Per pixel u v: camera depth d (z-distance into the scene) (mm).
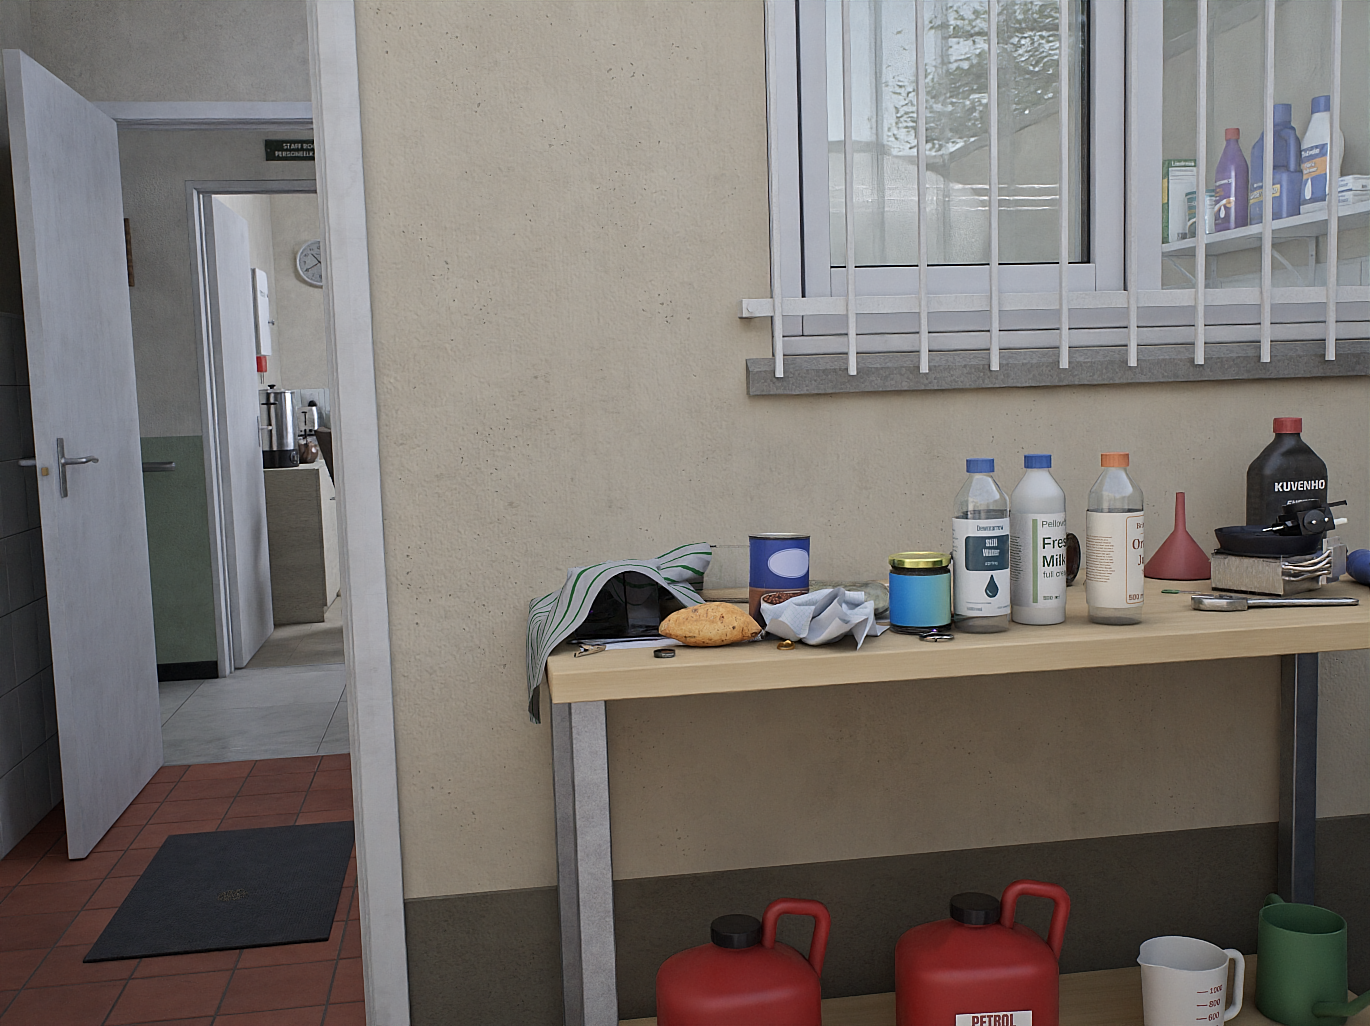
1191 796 2137
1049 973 1739
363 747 1910
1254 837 2159
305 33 4117
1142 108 2025
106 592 3702
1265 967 1930
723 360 1948
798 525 1991
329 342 1901
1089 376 2011
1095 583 1595
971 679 2058
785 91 1937
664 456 1949
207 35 4074
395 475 1891
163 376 5430
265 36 4100
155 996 2610
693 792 2006
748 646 1532
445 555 1913
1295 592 1763
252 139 5395
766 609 1572
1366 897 2203
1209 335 2078
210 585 5541
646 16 1883
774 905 1752
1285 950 1899
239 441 5908
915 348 2006
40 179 3297
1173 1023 1809
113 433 3852
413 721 1929
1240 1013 1947
